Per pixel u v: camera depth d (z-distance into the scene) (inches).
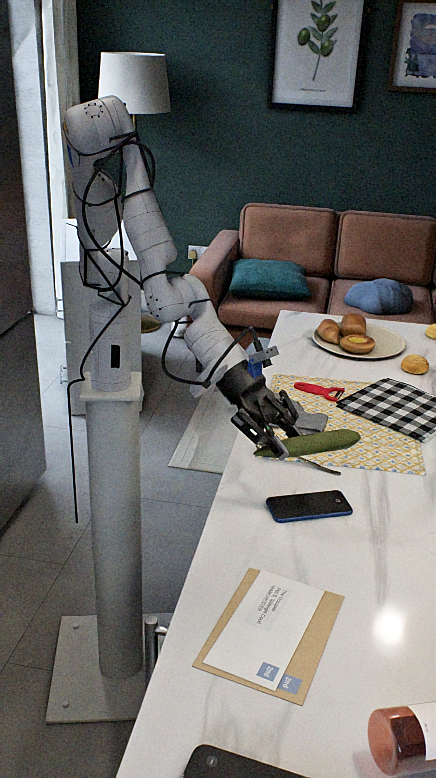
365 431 64.42
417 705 34.52
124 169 175.35
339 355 79.46
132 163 48.87
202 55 160.95
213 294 146.90
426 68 153.34
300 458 59.23
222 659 40.82
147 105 151.61
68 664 84.89
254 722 37.36
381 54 154.23
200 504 114.77
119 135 47.87
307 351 80.11
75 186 52.90
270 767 34.35
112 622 79.40
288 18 154.13
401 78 155.06
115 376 66.94
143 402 144.55
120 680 83.12
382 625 43.76
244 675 39.87
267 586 46.25
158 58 150.48
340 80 157.46
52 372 155.13
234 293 148.62
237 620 43.52
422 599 45.89
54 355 162.91
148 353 165.80
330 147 164.30
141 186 48.62
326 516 53.03
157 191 176.18
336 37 153.99
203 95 164.57
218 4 155.92
